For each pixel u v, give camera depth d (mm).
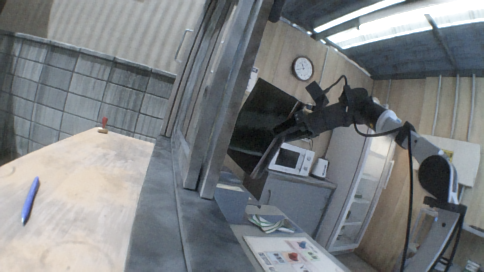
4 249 101
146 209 265
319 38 2124
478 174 1113
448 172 213
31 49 1334
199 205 301
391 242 1782
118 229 252
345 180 2016
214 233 234
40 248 139
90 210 261
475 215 1032
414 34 1448
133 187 408
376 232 2009
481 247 859
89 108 1688
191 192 342
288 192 1834
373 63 2388
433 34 1345
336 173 2159
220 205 800
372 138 1881
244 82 325
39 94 1455
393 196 1967
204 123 342
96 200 296
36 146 1500
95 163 442
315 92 496
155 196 316
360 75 2509
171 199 328
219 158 329
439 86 1641
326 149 2446
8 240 114
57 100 1546
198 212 277
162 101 1937
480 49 1030
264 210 1092
